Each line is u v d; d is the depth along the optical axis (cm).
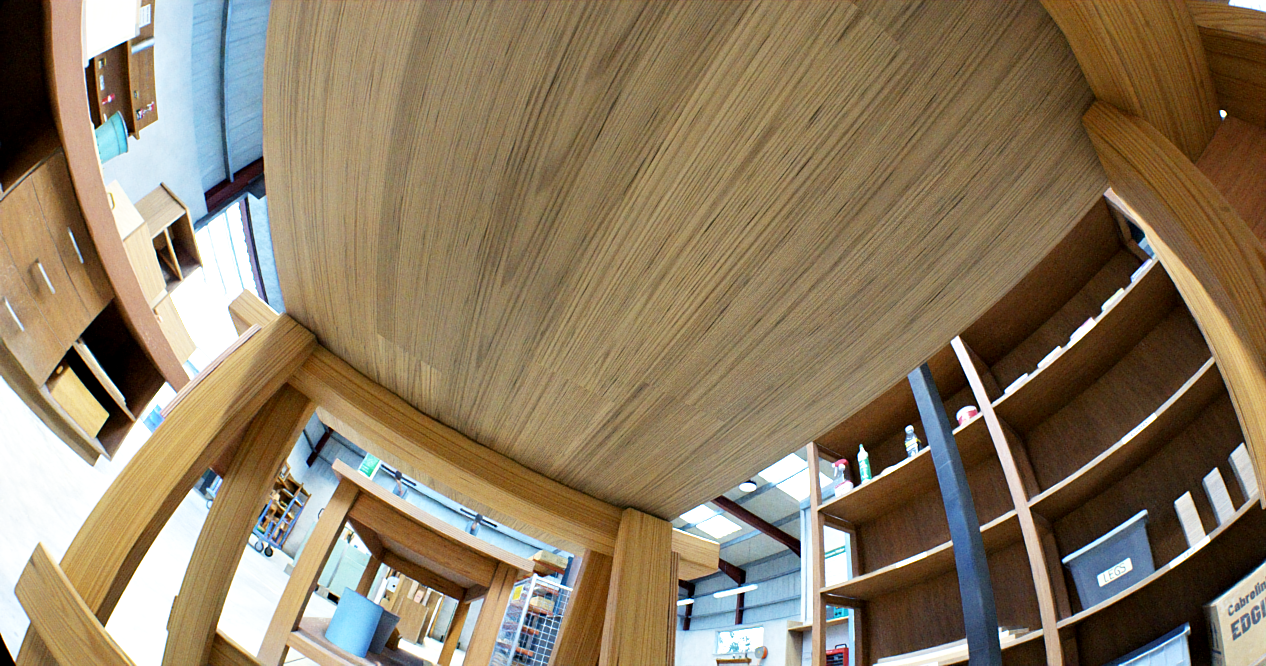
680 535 52.9
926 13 13.8
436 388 41.0
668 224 24.4
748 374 31.5
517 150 22.6
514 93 20.3
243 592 105.7
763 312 27.5
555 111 20.8
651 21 17.0
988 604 35.1
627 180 23.0
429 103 21.0
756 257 24.9
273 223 29.4
